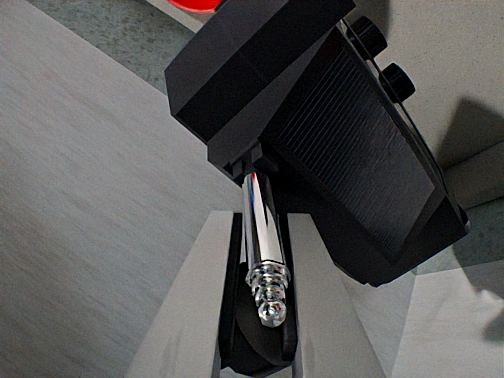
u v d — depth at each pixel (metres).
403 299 0.299
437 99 0.287
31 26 0.250
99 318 0.196
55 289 0.191
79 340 0.186
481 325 0.213
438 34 0.240
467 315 0.231
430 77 0.274
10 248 0.188
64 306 0.189
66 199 0.214
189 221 0.245
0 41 0.233
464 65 0.247
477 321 0.219
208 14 0.289
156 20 0.308
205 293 0.051
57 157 0.222
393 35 0.261
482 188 0.273
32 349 0.172
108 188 0.230
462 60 0.245
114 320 0.199
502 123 0.267
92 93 0.252
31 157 0.214
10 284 0.180
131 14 0.299
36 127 0.223
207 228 0.066
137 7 0.305
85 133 0.237
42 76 0.239
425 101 0.296
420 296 0.293
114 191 0.231
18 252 0.189
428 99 0.292
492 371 0.182
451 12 0.220
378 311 0.282
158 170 0.251
